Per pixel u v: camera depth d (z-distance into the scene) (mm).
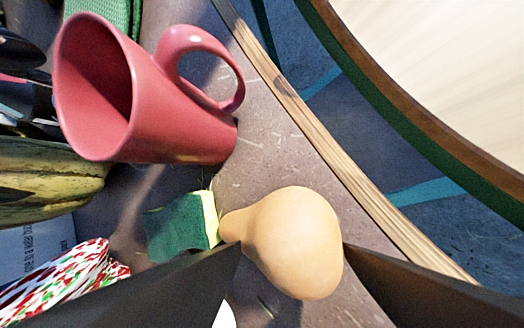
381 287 66
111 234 275
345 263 117
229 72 165
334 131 682
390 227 105
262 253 77
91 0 251
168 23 206
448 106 102
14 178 148
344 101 667
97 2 245
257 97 150
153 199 228
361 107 641
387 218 106
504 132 96
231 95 164
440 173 555
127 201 258
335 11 128
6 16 395
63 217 323
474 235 707
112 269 215
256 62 150
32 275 211
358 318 115
